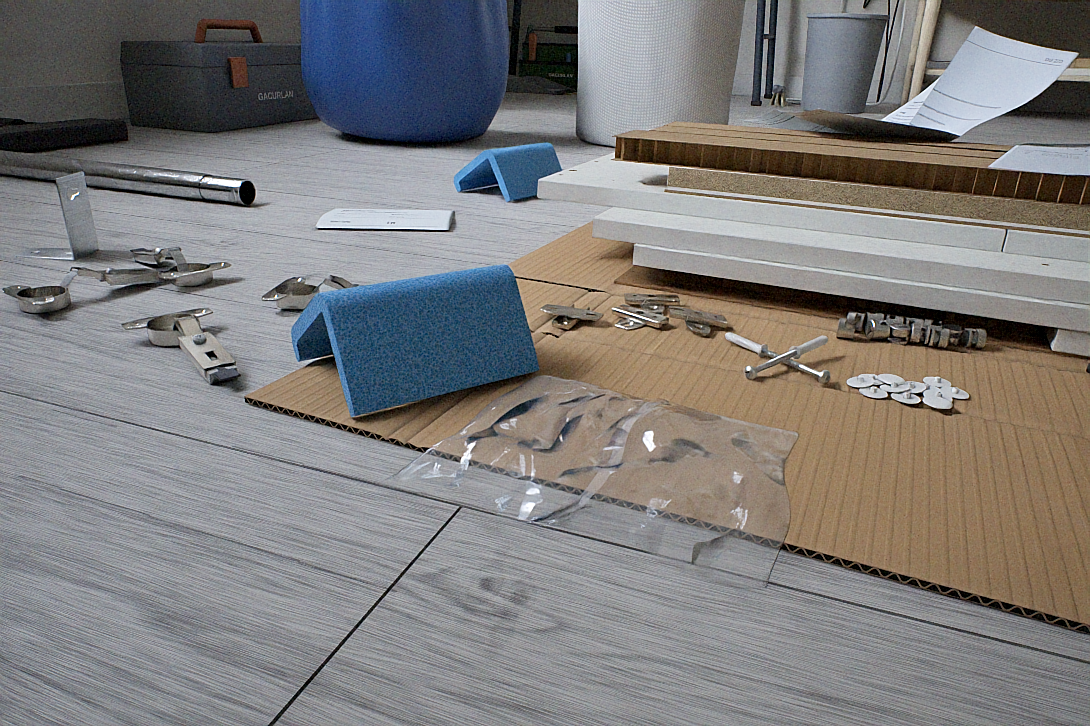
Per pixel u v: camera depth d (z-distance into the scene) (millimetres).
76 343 542
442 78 1408
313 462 404
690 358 539
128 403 460
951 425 454
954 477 399
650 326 595
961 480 396
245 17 2077
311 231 856
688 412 461
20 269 696
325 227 862
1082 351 555
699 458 411
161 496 371
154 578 316
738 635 296
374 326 446
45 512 356
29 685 264
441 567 328
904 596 320
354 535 347
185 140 1476
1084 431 455
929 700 270
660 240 662
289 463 403
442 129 1469
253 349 541
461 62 1411
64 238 797
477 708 261
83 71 1670
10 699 258
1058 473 405
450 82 1417
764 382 503
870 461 412
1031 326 587
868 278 597
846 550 339
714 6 1436
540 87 2857
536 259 758
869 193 645
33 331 560
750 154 685
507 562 333
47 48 1588
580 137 1619
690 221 676
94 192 1012
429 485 387
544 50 3100
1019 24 2742
